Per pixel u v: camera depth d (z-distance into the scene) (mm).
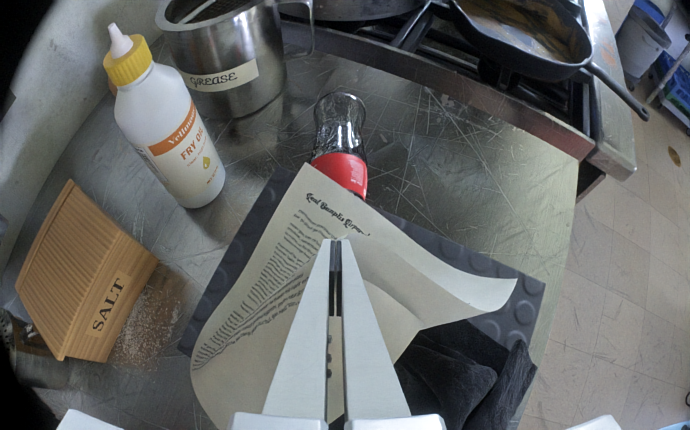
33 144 290
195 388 231
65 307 189
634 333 1169
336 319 171
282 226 267
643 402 1032
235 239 308
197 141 258
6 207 264
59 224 215
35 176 312
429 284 196
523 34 450
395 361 217
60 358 175
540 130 418
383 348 85
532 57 366
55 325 182
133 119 194
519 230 332
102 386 239
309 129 364
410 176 348
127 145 348
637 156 1576
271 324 184
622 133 393
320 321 95
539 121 406
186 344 267
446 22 821
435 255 314
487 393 244
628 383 1076
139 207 317
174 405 246
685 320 1189
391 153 357
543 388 1085
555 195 352
